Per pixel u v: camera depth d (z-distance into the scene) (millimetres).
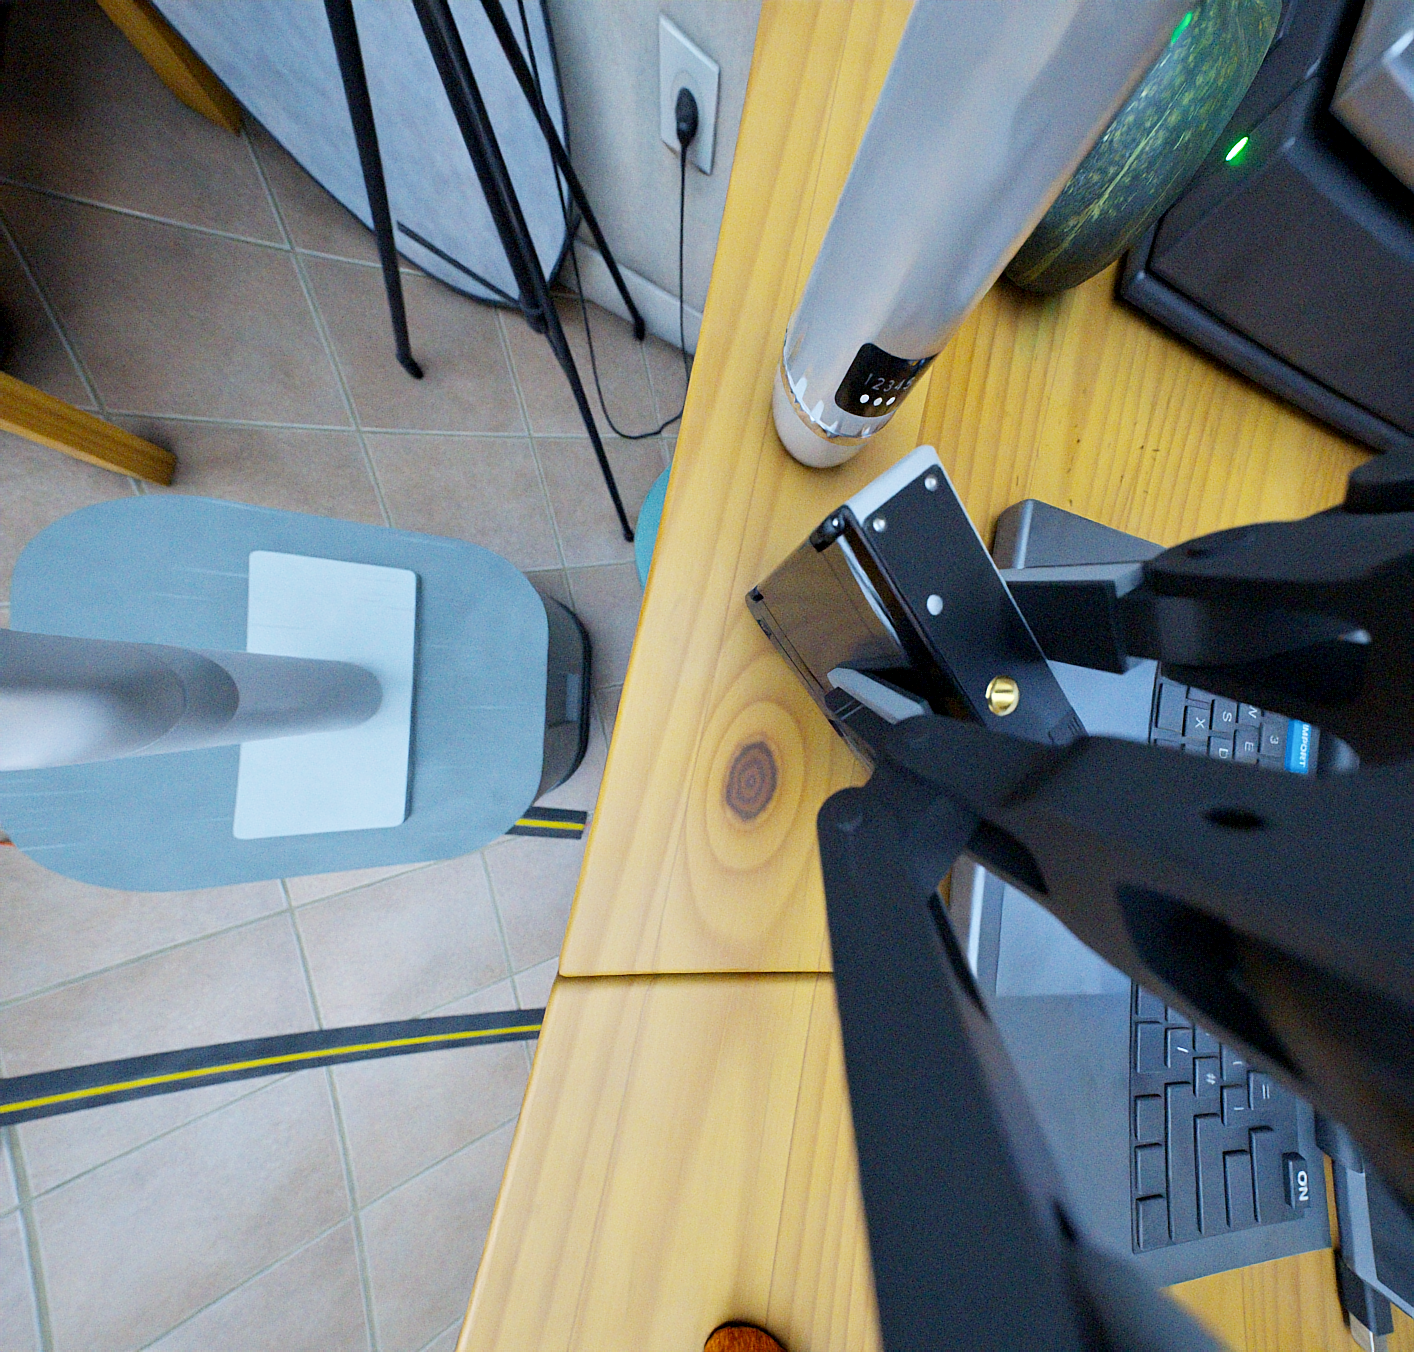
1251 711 174
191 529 403
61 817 383
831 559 67
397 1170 705
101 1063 607
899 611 67
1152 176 121
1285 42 140
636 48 507
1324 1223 184
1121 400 175
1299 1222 179
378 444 685
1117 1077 152
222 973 636
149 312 616
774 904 127
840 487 134
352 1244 692
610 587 799
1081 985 147
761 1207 126
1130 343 176
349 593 428
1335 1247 213
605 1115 111
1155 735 159
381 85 536
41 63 601
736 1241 123
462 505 720
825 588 75
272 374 649
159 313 618
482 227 632
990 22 51
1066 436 166
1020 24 50
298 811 417
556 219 608
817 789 132
